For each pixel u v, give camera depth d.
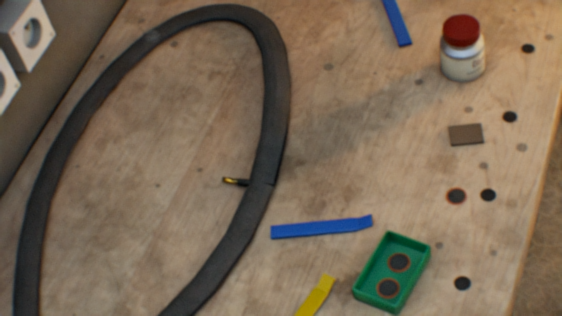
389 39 1.228
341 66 1.212
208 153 1.158
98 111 1.240
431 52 1.200
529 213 1.019
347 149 1.123
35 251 1.096
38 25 1.132
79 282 1.068
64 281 1.073
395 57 1.205
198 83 1.239
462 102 1.138
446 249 1.010
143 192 1.137
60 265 1.089
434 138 1.110
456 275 0.987
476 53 1.123
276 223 1.073
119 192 1.144
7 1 1.113
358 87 1.183
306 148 1.135
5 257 1.111
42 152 1.211
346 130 1.142
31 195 1.154
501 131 1.099
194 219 1.097
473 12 1.233
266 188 1.094
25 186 1.178
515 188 1.044
